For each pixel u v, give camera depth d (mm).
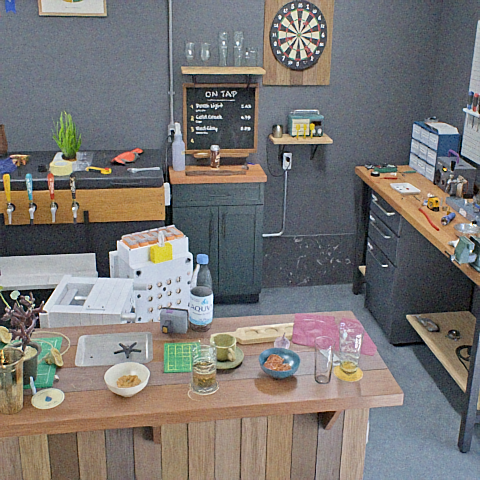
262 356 2144
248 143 4607
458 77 4323
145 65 4332
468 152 4172
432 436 3401
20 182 3696
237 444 2198
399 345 4248
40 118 4331
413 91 4690
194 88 4388
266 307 4697
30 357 2001
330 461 2282
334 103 4623
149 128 4468
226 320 2457
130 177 3794
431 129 4380
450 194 4020
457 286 4145
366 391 2052
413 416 3555
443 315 4149
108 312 2848
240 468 2232
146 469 2169
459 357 3671
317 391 2046
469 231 3464
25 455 2076
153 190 3834
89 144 4437
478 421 3236
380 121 4722
